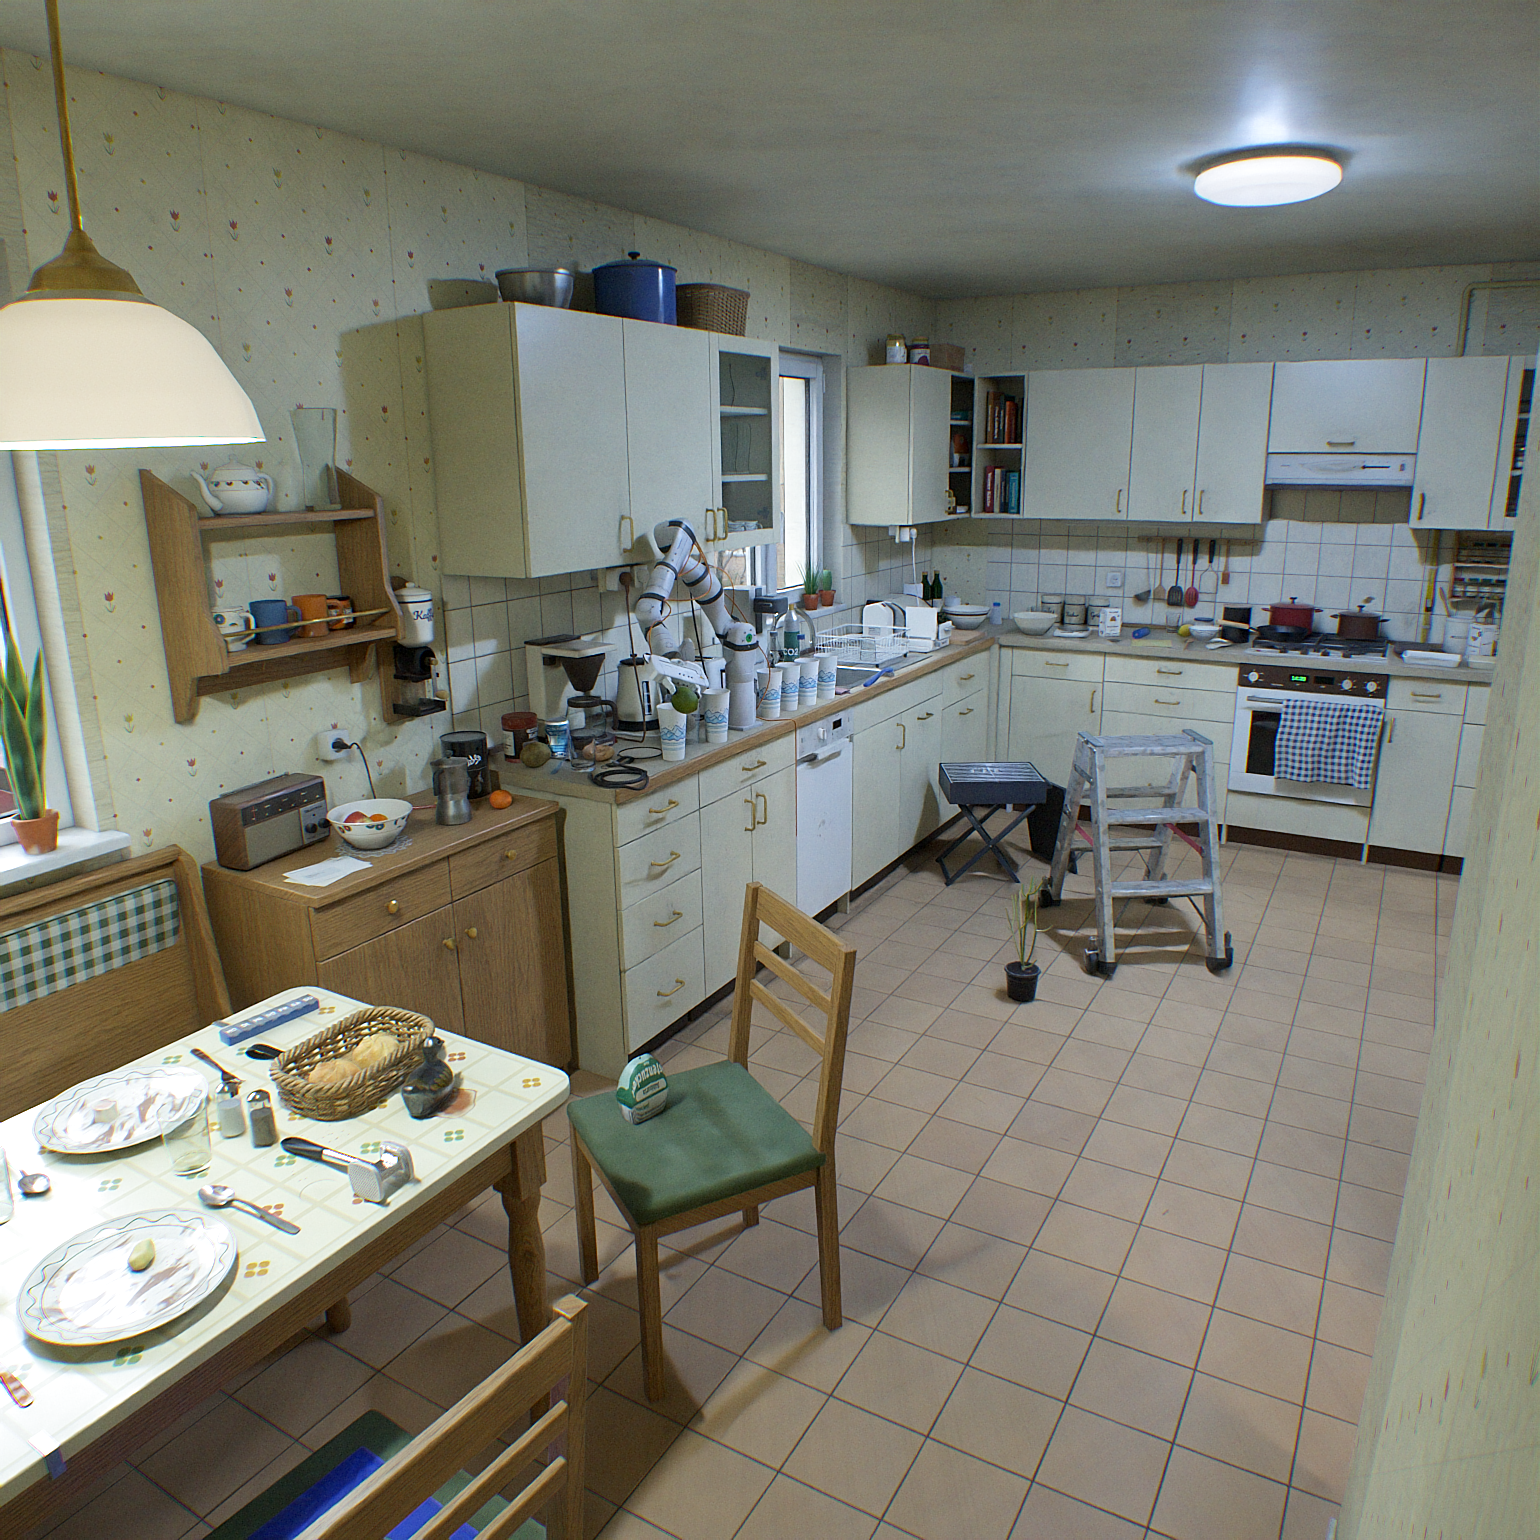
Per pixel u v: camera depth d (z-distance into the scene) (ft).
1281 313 16.550
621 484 10.743
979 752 18.185
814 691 13.111
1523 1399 1.674
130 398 3.809
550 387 9.725
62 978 7.653
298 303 8.690
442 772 9.234
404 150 9.348
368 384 9.373
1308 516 17.011
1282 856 16.485
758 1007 12.216
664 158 9.849
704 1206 6.903
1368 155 9.707
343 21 6.528
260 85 7.585
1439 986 12.339
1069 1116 10.076
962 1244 8.444
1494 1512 1.726
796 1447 6.680
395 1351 7.450
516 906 9.777
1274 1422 6.746
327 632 8.774
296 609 8.412
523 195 10.605
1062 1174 9.252
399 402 9.680
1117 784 17.615
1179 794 13.745
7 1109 7.427
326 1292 5.035
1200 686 16.616
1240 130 9.022
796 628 13.868
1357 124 8.784
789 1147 7.204
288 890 8.009
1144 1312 7.701
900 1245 8.448
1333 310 16.192
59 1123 5.689
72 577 7.475
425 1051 5.945
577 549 10.313
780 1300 7.903
